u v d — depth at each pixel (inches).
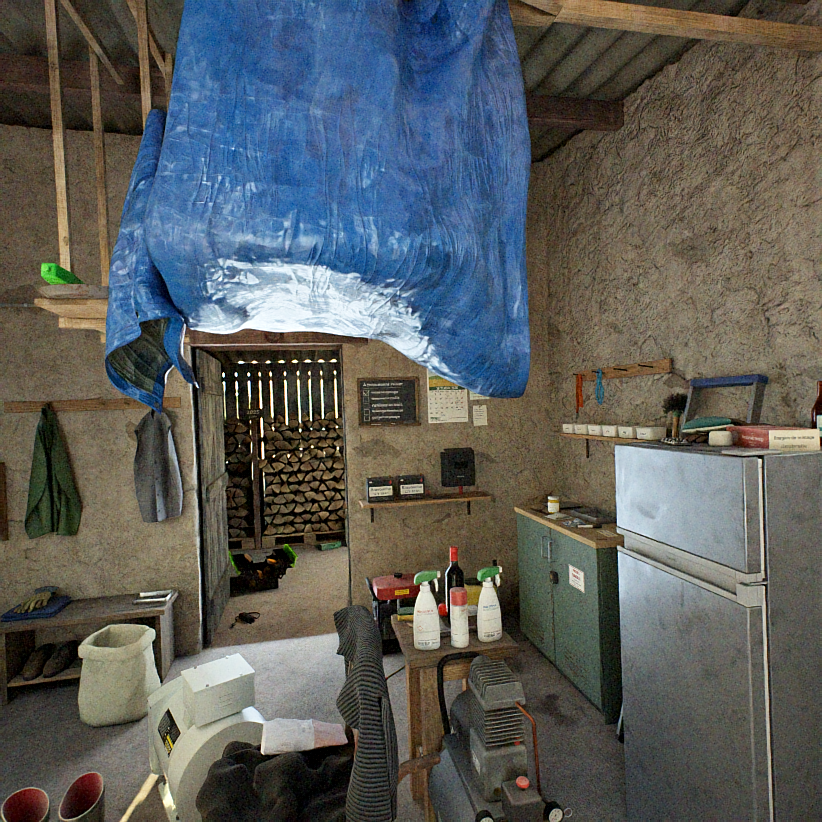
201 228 38.33
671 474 62.03
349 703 55.52
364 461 144.17
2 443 126.32
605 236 123.91
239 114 39.25
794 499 53.23
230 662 85.40
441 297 46.13
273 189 39.09
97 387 130.09
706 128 93.99
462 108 47.67
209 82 39.29
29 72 96.33
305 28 41.81
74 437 129.33
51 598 125.72
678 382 102.72
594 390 131.63
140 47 71.49
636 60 104.04
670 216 103.04
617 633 100.53
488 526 151.70
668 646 63.85
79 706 105.73
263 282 44.54
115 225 130.71
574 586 108.08
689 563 61.40
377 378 143.67
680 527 60.93
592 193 129.36
